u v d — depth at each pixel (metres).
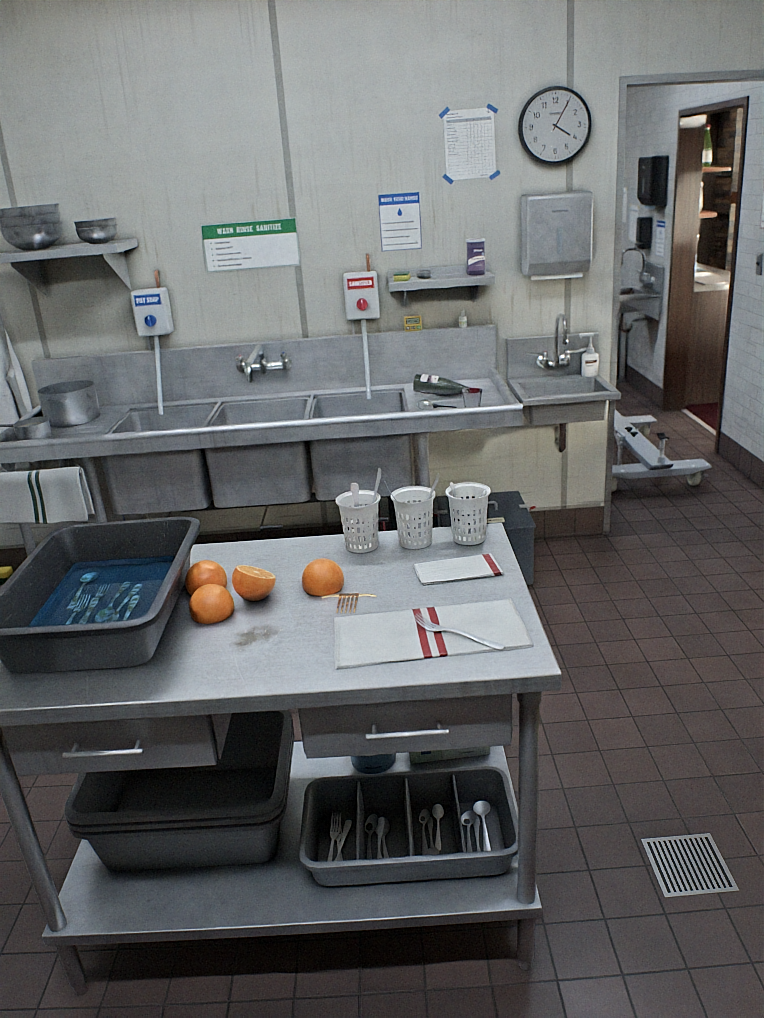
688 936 1.906
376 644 1.602
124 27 3.119
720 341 5.852
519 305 3.588
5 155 3.291
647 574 3.618
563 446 3.595
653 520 4.151
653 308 5.793
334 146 3.313
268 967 1.913
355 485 1.905
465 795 2.064
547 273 3.441
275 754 2.168
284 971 1.901
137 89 3.209
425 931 1.980
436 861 1.786
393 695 1.482
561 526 4.024
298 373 3.637
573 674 2.951
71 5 3.082
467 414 3.067
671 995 1.769
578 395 3.360
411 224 3.442
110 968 1.933
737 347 4.613
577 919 1.978
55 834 2.369
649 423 5.247
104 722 1.531
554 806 2.345
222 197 3.382
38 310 3.548
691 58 3.203
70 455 3.099
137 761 1.570
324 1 3.100
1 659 1.568
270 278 3.519
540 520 4.008
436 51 3.179
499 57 3.192
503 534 2.047
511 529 3.465
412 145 3.318
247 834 1.864
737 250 4.508
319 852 1.943
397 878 1.836
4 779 1.597
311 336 3.624
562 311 3.602
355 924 1.763
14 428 3.175
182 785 2.132
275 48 3.161
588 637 3.174
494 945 1.928
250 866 1.922
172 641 1.672
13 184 3.339
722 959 1.840
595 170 3.369
